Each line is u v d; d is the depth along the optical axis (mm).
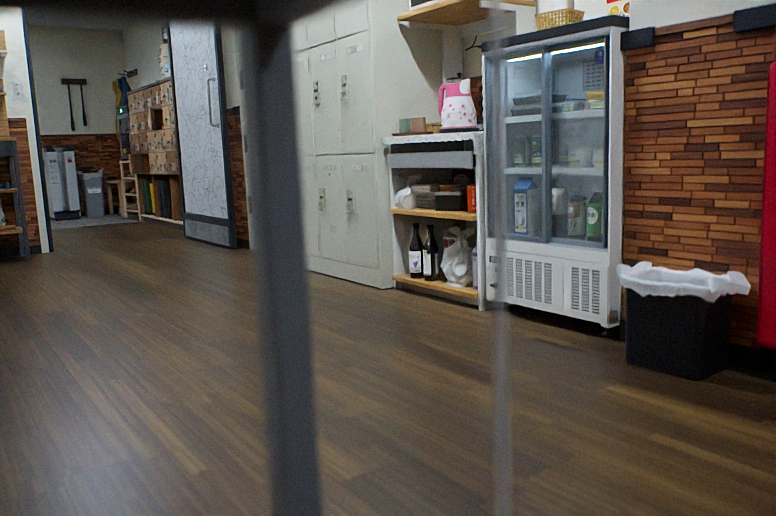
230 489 1360
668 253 2108
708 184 1974
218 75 4631
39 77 7860
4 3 343
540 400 1768
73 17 377
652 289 1914
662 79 2053
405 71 3188
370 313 2785
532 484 1332
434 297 3036
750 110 1849
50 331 2693
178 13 393
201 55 4892
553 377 1937
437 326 2541
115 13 374
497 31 335
